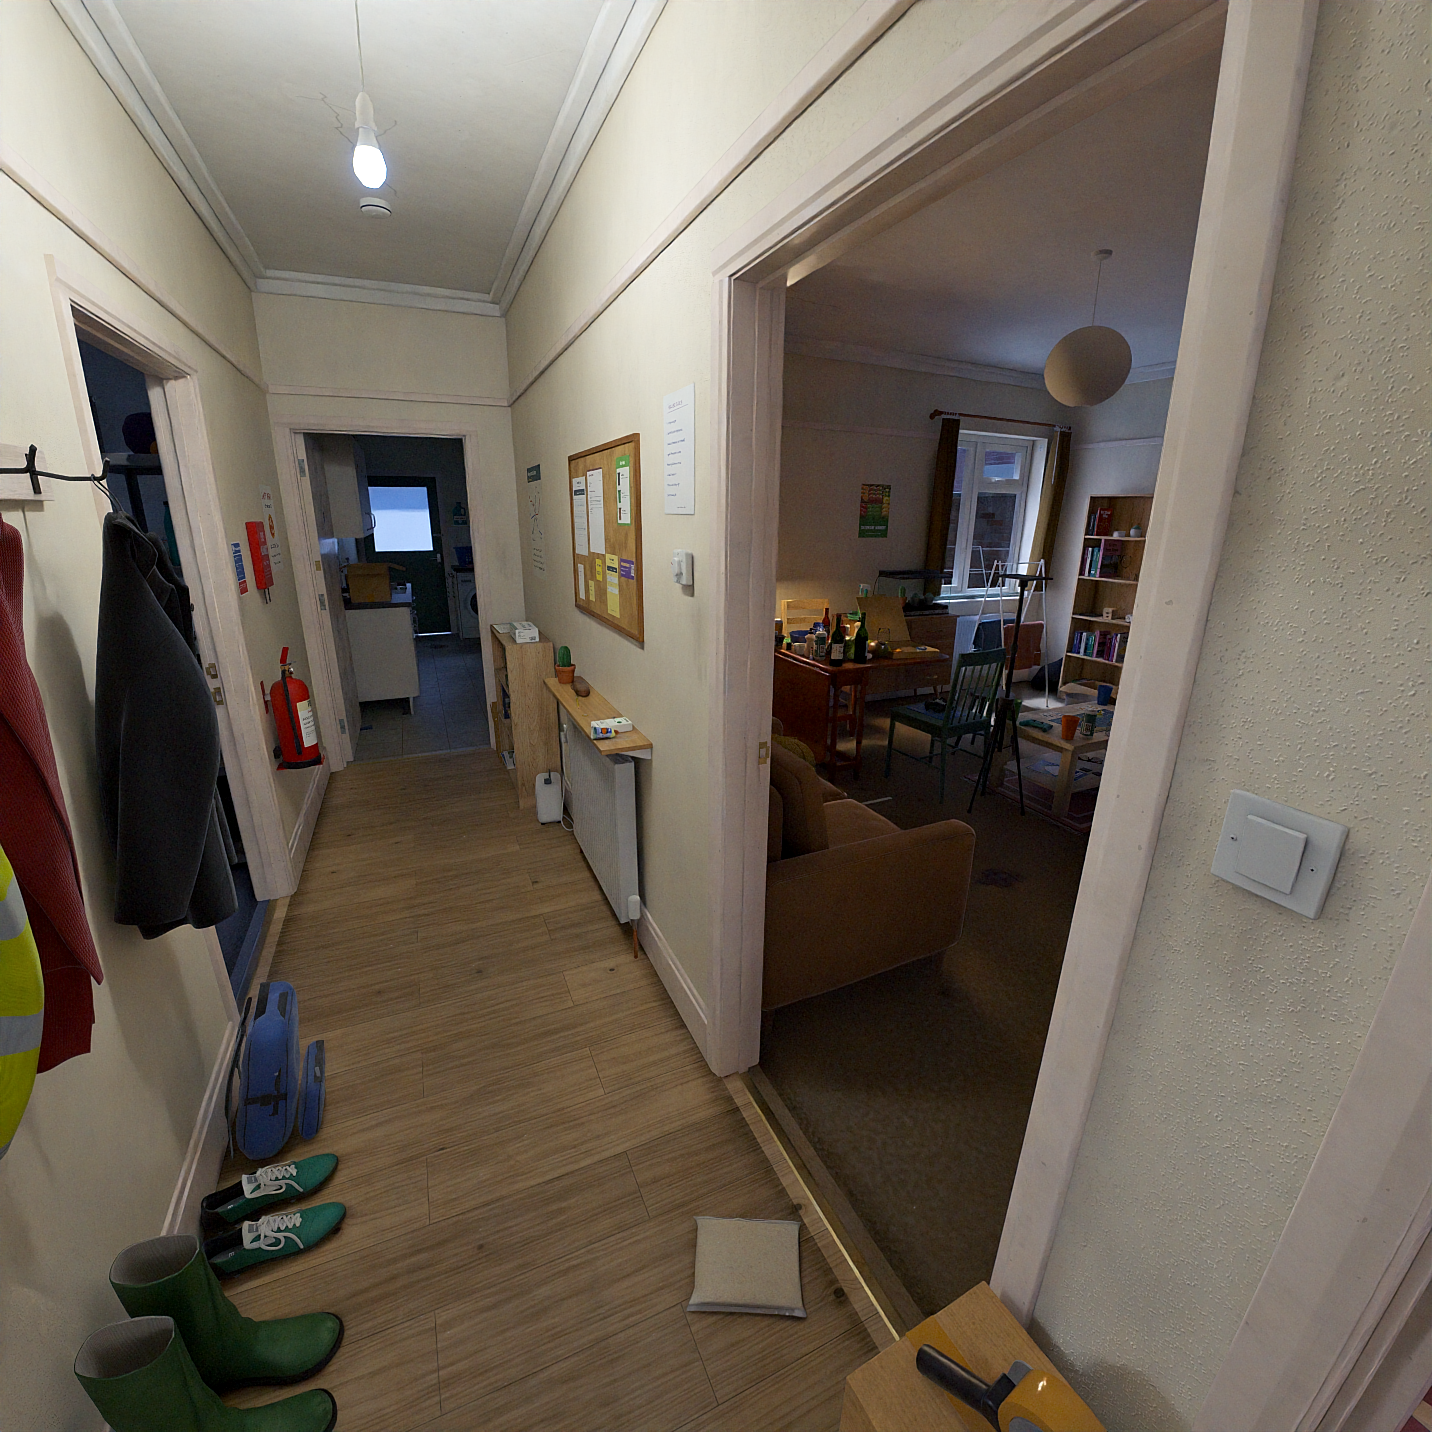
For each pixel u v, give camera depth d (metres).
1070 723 3.423
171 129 1.912
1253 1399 0.575
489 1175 1.570
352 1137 1.657
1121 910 0.662
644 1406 1.143
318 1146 1.628
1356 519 0.467
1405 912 0.464
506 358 3.854
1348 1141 0.495
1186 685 0.585
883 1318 1.284
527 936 2.495
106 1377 0.931
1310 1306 0.527
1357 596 0.472
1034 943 2.480
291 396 3.459
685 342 1.518
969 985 2.254
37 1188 0.918
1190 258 2.944
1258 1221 0.578
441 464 8.190
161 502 4.687
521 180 2.380
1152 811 0.622
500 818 3.462
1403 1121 0.461
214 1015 1.716
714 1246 1.390
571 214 2.276
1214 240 0.514
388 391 3.628
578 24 1.583
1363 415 0.455
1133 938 0.670
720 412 1.368
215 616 2.343
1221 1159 0.606
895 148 0.828
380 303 3.494
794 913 1.875
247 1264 1.322
